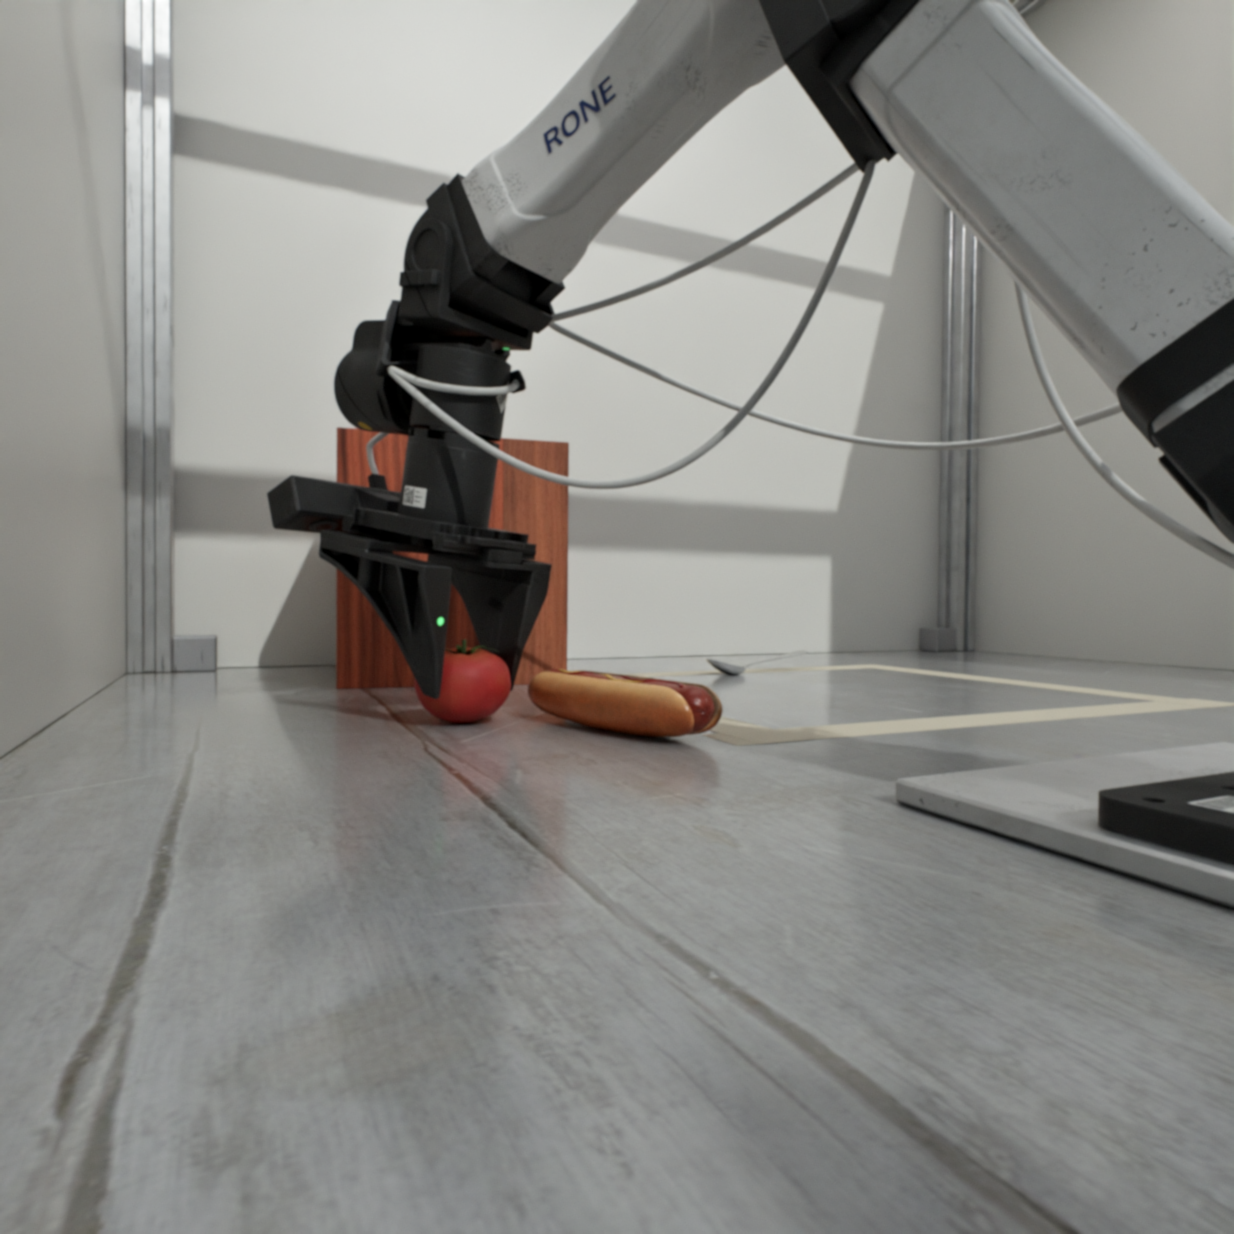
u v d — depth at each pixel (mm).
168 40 801
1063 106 293
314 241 898
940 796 293
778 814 296
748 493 1145
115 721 499
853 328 1217
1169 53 1014
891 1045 143
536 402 1010
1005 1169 112
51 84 486
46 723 473
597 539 1049
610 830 274
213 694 638
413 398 498
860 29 324
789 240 1165
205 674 798
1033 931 193
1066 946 185
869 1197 106
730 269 1125
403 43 934
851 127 376
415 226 483
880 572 1249
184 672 817
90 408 611
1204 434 262
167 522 809
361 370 522
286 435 890
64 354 522
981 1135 119
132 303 793
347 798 314
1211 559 970
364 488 553
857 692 691
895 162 1244
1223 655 958
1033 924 197
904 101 321
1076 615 1127
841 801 316
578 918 198
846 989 163
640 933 190
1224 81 957
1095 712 576
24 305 426
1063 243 293
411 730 475
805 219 1176
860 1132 119
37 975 166
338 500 532
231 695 633
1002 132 304
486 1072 134
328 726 487
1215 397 260
